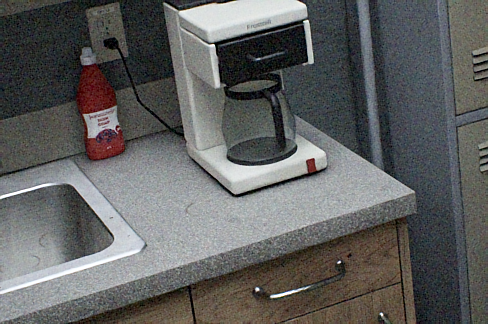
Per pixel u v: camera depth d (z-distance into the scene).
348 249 2.142
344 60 2.676
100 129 2.420
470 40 2.298
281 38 2.124
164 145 2.470
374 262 2.173
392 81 2.500
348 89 2.702
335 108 2.704
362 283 2.176
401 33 2.408
